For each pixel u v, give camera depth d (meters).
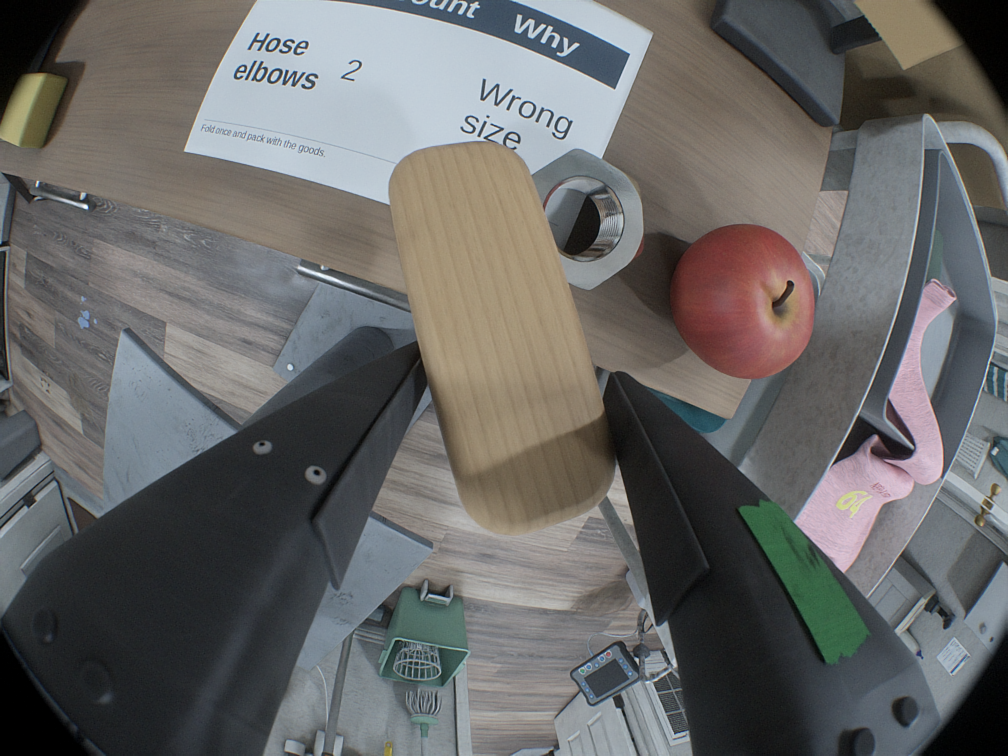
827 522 0.276
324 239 0.146
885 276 0.146
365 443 0.053
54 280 0.730
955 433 0.224
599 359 0.178
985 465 1.444
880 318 0.147
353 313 0.962
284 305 0.941
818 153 0.152
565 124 0.141
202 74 0.106
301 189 0.138
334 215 0.144
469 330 0.076
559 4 0.119
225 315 0.923
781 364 0.123
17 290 0.666
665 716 1.279
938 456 0.186
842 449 0.252
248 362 0.977
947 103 0.083
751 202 0.160
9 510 0.549
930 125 0.103
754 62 0.132
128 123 0.103
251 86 0.115
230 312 0.923
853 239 0.173
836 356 0.177
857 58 0.129
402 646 1.328
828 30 0.104
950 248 0.174
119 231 0.762
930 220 0.120
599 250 0.144
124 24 0.071
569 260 0.136
